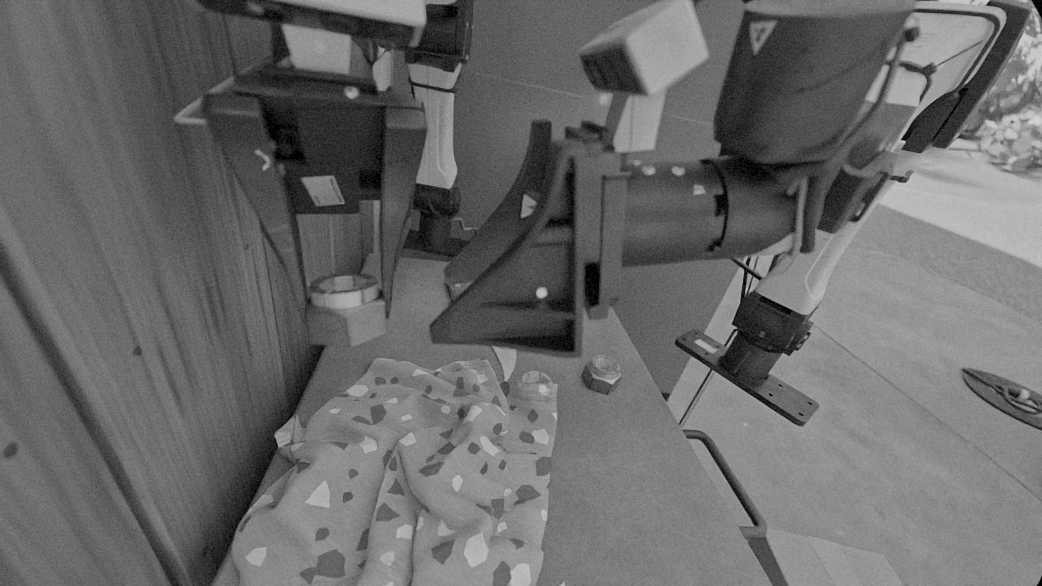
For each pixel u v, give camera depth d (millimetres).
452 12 479
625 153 171
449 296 641
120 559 234
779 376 1573
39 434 177
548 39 809
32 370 171
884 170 210
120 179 205
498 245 265
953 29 284
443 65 512
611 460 422
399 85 869
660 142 893
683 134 881
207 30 262
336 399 414
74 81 177
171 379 258
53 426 183
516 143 913
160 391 249
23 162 159
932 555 1014
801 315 478
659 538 358
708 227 197
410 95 209
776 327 505
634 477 409
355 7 163
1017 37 293
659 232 197
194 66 252
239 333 339
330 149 213
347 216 667
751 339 558
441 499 312
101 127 192
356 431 367
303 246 472
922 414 1534
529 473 381
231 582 276
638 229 196
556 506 366
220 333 310
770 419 1339
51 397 181
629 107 182
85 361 196
